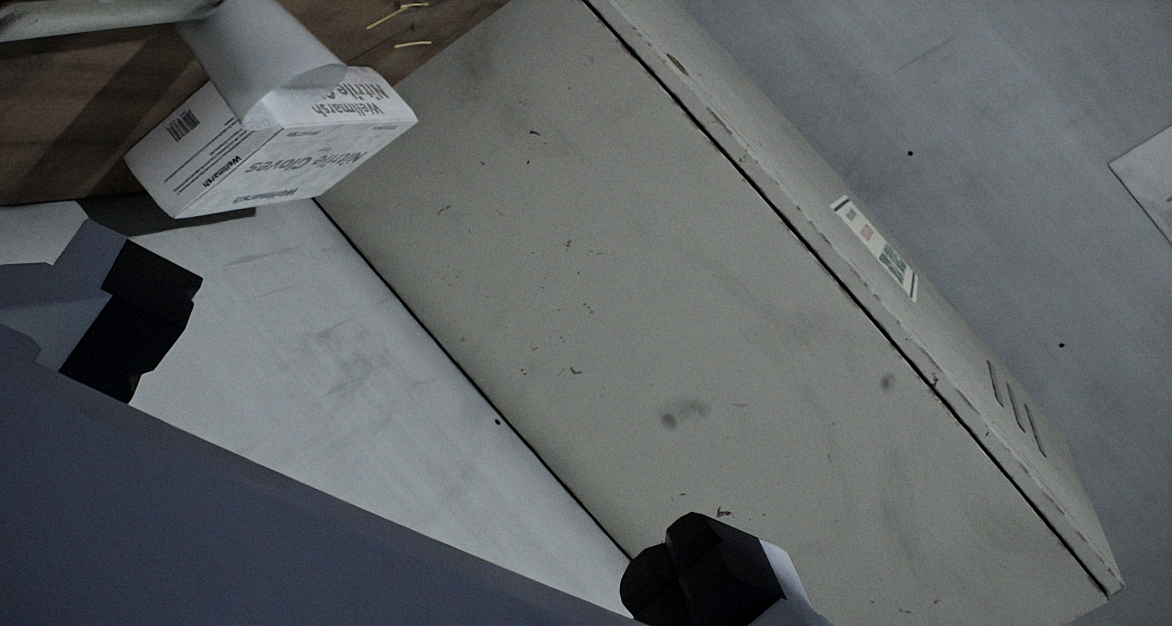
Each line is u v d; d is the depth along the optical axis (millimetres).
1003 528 1114
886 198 1843
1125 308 1786
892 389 1118
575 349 1181
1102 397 1815
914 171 1827
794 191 1170
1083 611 1109
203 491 84
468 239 1188
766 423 1150
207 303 940
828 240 1113
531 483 1162
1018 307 1823
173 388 831
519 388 1201
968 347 1455
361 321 1124
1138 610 1851
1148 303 1777
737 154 1117
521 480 1150
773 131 1424
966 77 1786
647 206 1142
